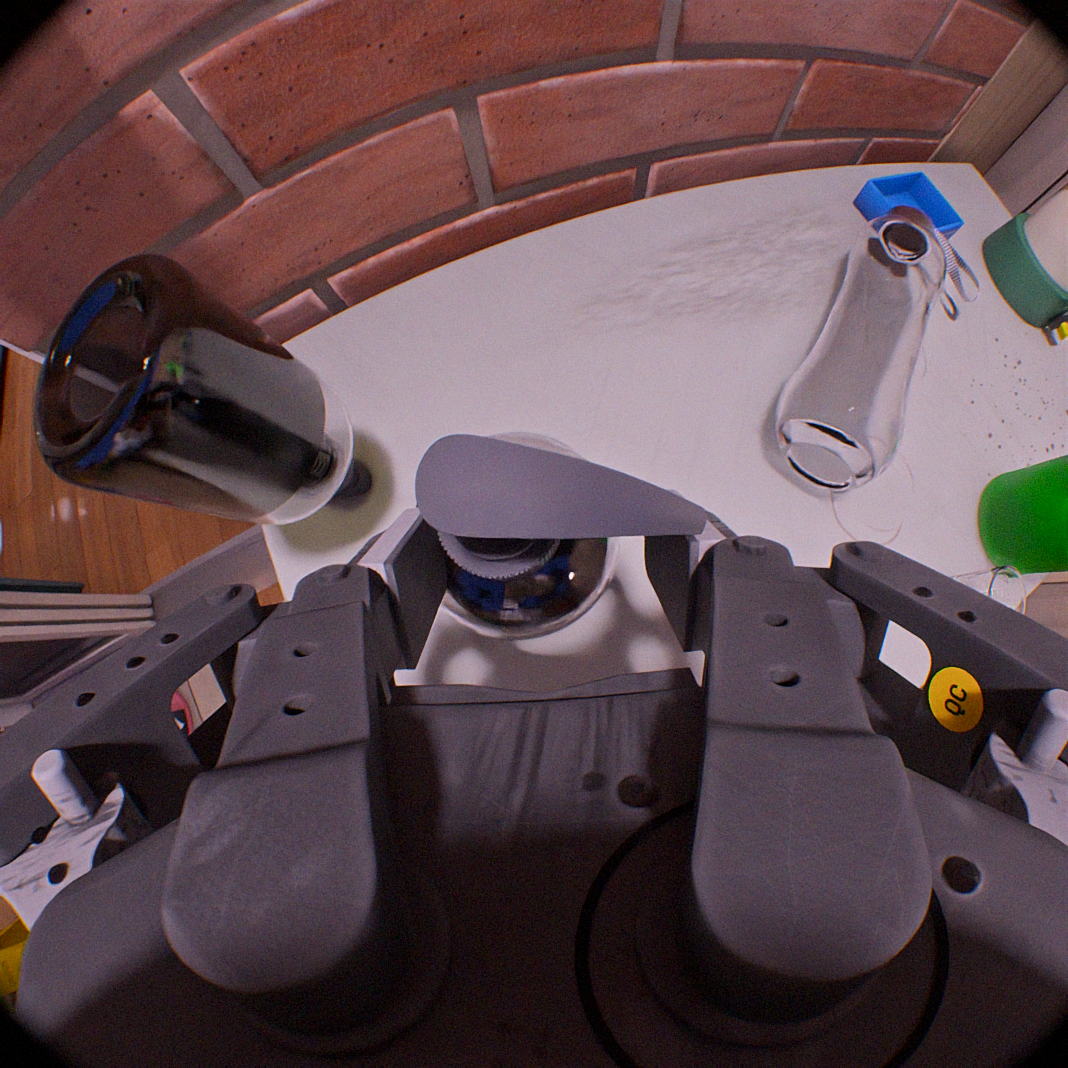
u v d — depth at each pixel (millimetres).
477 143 211
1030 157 252
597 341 268
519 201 268
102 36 59
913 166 283
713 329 267
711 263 272
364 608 51
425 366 270
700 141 252
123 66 77
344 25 113
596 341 268
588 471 76
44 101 64
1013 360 259
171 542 1139
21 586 858
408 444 265
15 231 102
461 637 253
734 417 260
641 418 262
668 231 276
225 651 62
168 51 85
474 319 273
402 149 195
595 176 268
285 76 125
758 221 276
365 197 216
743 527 254
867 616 60
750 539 69
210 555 1125
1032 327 262
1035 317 250
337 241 238
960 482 251
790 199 278
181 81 101
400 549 83
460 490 76
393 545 86
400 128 181
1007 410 255
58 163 94
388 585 79
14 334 145
